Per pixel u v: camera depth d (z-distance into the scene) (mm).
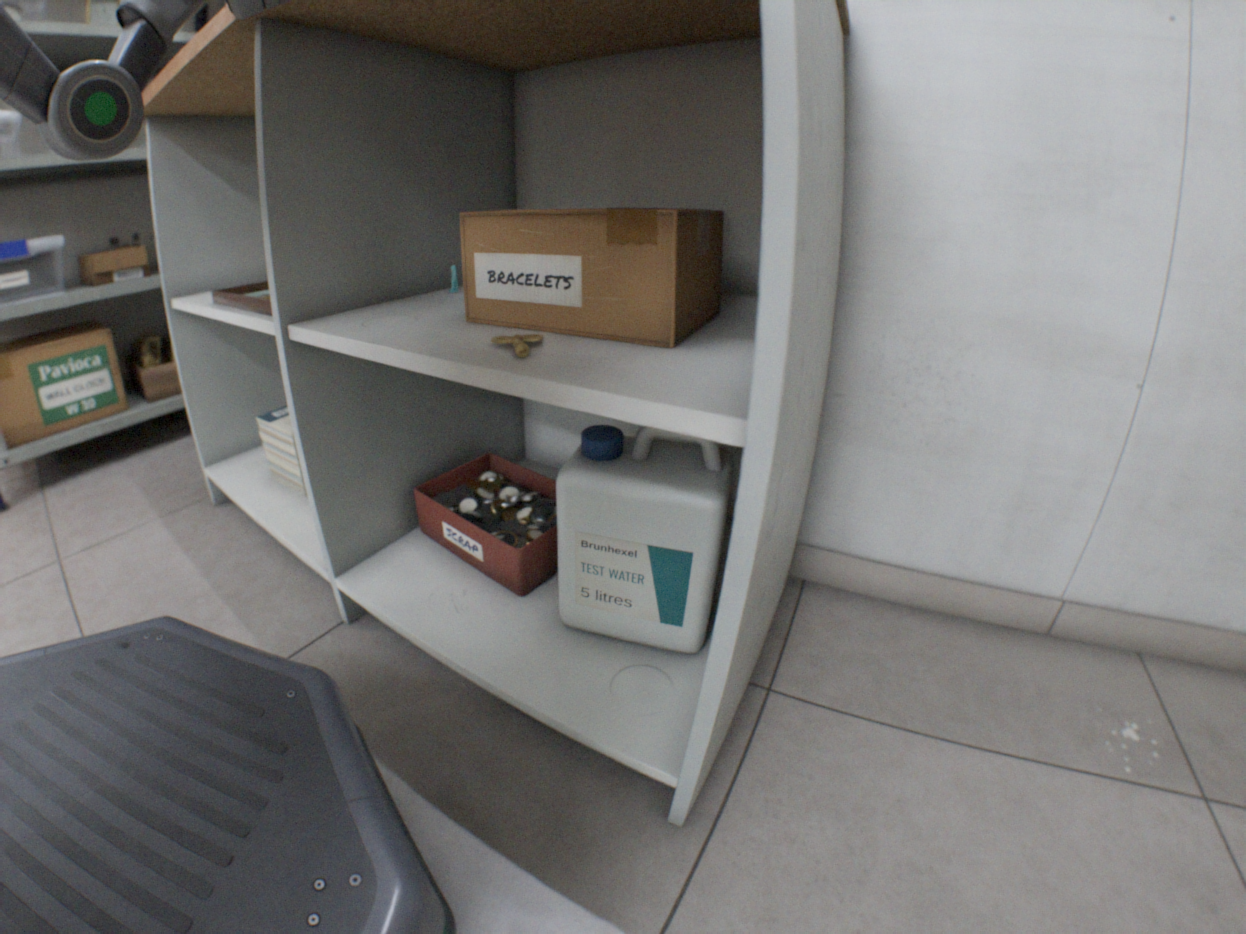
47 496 949
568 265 476
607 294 463
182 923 155
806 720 519
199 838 204
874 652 605
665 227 417
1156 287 406
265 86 494
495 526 739
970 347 571
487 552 678
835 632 656
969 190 527
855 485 706
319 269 605
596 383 361
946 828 342
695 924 308
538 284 499
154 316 1479
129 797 215
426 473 819
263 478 948
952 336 583
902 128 556
